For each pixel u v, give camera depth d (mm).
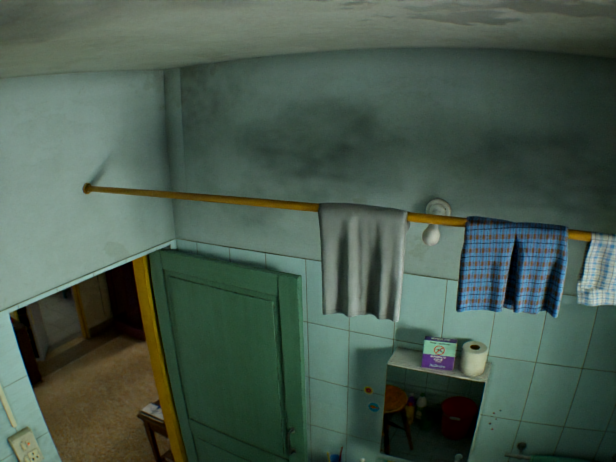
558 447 1608
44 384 4334
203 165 2109
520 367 1625
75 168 1722
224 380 2281
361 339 1939
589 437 1529
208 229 2194
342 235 1263
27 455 1486
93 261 1859
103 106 1803
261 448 2307
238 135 1975
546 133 1388
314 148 1821
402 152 1657
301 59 1744
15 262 1505
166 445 3594
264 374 2119
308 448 2273
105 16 737
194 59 1727
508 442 1720
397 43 1415
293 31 1156
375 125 1678
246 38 1247
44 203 1605
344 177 1794
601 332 1433
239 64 1880
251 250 2097
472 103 1487
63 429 3649
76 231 1763
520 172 1468
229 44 1356
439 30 1096
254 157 1965
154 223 2174
